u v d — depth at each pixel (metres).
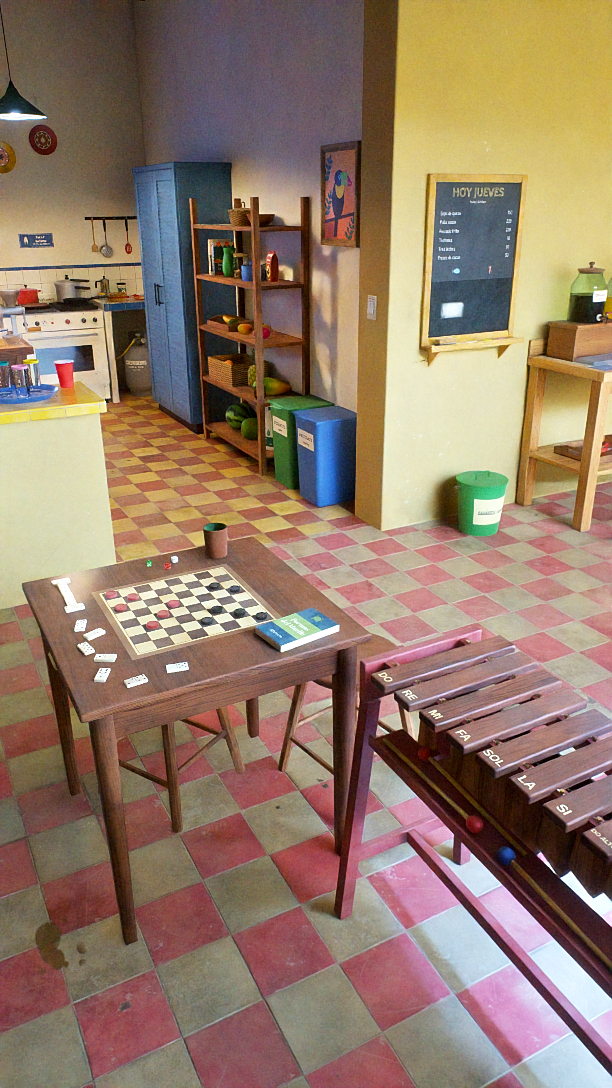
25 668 3.173
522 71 3.874
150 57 6.768
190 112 6.234
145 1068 1.699
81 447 3.547
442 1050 1.730
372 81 3.746
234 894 2.126
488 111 3.864
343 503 4.899
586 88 4.081
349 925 2.032
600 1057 1.523
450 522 4.595
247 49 5.201
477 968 1.916
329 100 4.459
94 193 7.272
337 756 2.113
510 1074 1.682
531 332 4.482
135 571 2.292
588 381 4.828
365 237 4.050
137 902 2.104
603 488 5.124
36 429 3.427
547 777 1.391
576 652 3.262
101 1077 1.684
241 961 1.937
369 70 3.750
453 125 3.803
